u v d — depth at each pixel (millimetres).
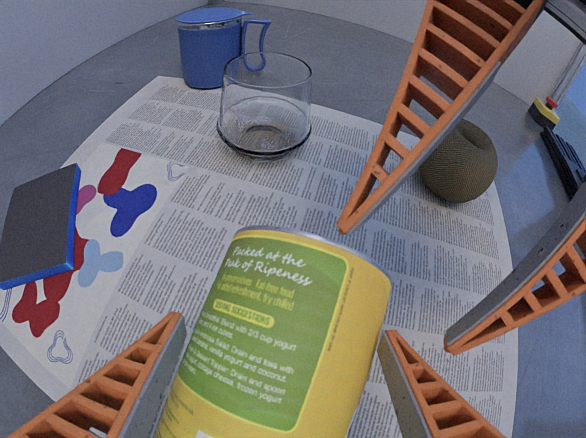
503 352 173
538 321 192
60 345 133
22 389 100
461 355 172
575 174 326
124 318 160
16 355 113
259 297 83
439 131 64
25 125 267
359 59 465
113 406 50
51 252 161
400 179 71
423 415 51
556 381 150
